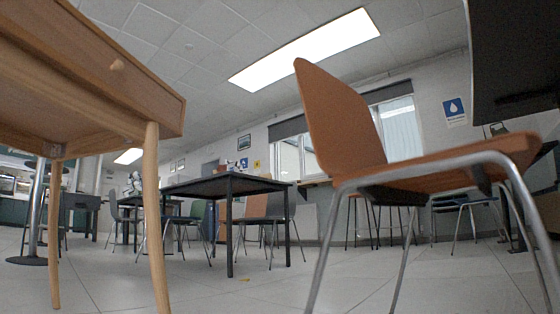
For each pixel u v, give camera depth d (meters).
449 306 0.743
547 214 1.466
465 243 2.368
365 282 1.319
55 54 0.322
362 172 0.438
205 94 4.311
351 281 1.379
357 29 2.846
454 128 2.987
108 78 0.461
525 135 0.256
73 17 0.350
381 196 0.455
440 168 0.317
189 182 1.980
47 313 0.570
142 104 0.575
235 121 5.558
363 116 0.819
